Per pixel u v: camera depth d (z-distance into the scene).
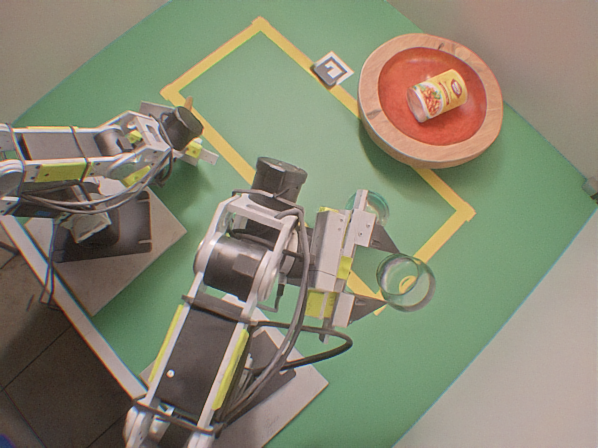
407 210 0.975
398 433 0.855
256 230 0.514
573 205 0.991
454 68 0.991
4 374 1.672
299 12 1.104
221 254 0.474
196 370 0.448
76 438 1.623
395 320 0.913
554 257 0.957
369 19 1.105
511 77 0.984
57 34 0.921
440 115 0.992
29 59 0.911
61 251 0.917
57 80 1.021
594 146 0.924
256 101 1.033
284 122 1.021
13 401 1.646
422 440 0.752
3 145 0.597
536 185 1.001
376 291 0.928
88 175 0.688
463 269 0.945
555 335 0.658
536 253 0.959
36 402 1.651
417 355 0.896
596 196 0.979
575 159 0.997
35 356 1.699
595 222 0.921
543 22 0.814
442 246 0.957
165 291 0.915
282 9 1.105
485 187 0.995
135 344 0.884
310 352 0.892
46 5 0.842
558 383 0.532
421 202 0.981
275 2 1.111
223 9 1.101
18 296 1.760
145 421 0.439
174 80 1.043
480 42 0.983
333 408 0.865
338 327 0.907
